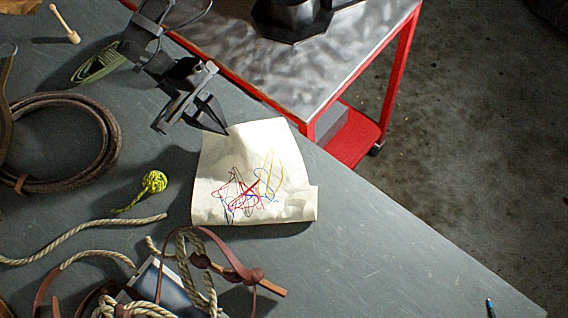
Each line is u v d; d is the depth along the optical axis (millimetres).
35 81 925
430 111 1906
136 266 720
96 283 712
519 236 1624
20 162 832
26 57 960
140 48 657
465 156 1793
